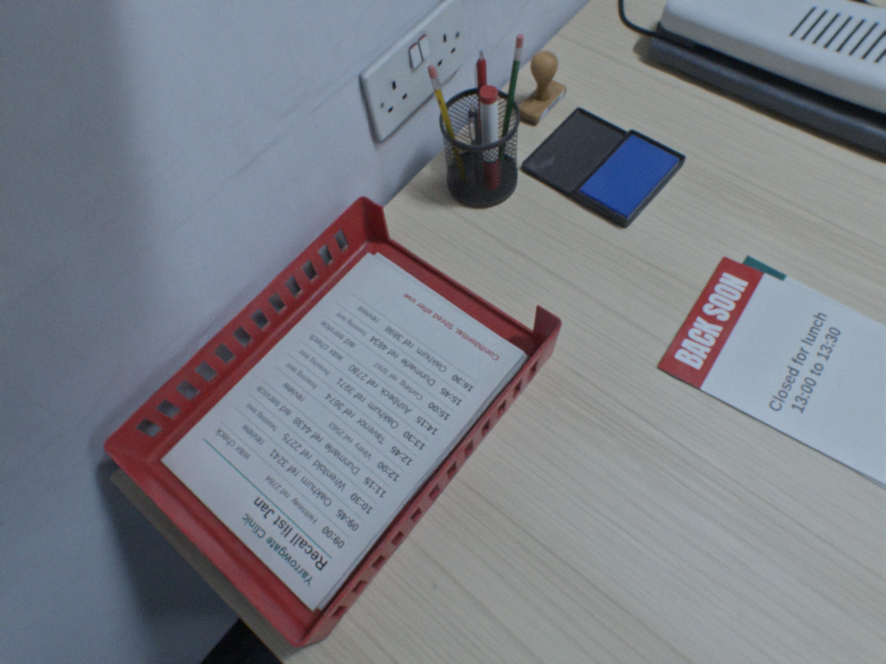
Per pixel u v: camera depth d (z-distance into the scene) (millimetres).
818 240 640
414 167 752
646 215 676
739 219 661
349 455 579
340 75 570
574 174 707
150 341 567
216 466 588
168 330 577
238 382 626
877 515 520
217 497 575
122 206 467
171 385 576
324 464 578
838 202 658
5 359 461
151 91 434
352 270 673
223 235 565
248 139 526
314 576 535
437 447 574
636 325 619
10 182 394
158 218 499
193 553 563
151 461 602
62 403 526
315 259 641
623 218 658
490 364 606
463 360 611
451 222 699
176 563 835
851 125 667
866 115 667
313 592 529
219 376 622
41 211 420
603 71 777
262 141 540
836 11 676
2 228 406
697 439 562
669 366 593
